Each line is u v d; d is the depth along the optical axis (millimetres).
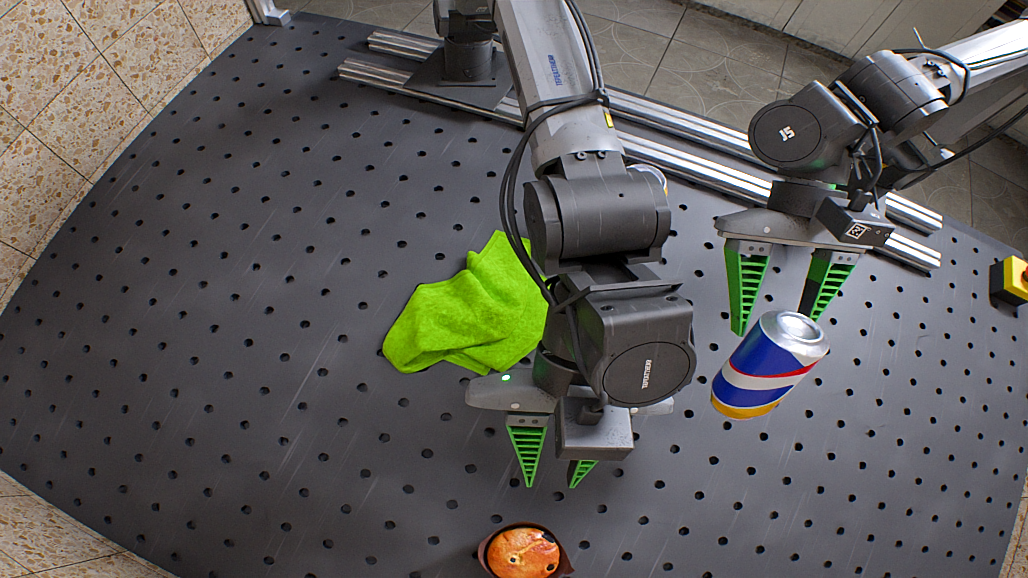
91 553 444
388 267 663
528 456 417
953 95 335
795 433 624
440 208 700
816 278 453
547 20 327
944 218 781
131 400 571
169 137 714
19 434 534
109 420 558
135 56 622
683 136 775
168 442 558
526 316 651
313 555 528
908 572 559
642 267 318
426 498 565
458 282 643
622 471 597
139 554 502
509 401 378
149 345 598
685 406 627
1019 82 429
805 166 350
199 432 566
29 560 356
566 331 321
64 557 402
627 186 294
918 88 325
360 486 563
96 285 620
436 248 678
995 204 1822
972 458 624
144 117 706
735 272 439
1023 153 1979
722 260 705
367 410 596
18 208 557
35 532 416
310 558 526
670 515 577
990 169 1898
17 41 432
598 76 314
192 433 565
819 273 449
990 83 346
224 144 715
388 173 714
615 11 2000
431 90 731
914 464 617
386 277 658
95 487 525
